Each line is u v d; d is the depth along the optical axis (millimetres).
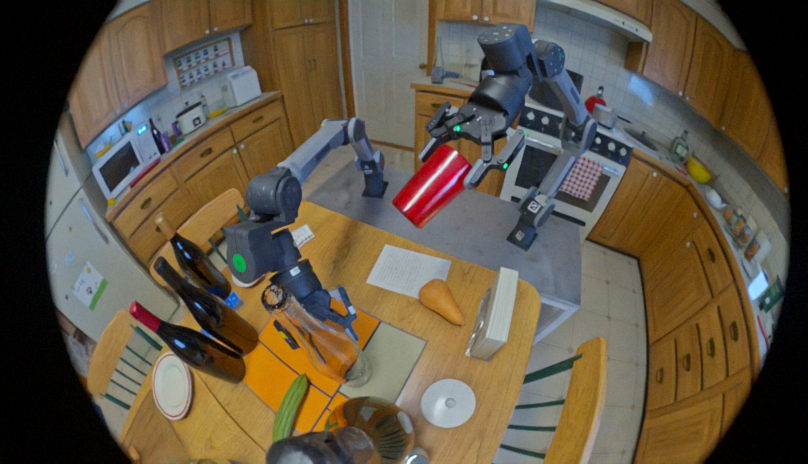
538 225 619
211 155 1190
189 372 305
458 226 763
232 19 935
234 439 231
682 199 899
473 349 406
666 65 639
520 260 666
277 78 1496
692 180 803
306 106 1915
